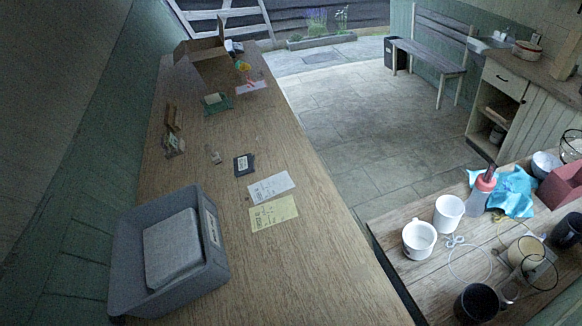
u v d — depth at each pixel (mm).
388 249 610
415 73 3174
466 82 2451
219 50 940
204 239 482
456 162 2112
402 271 579
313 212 652
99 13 911
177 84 1056
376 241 632
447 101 2742
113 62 808
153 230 514
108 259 476
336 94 2659
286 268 558
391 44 2834
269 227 615
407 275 574
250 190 679
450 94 2761
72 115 557
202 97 984
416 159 2091
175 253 488
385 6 3771
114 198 561
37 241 376
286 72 2980
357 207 1748
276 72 2976
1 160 403
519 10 1573
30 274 350
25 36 580
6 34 547
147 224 556
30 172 423
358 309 522
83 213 466
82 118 576
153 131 826
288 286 535
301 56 3334
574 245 665
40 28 631
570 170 750
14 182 398
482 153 2160
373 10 3742
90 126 581
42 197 416
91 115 601
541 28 1459
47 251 379
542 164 823
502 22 1739
